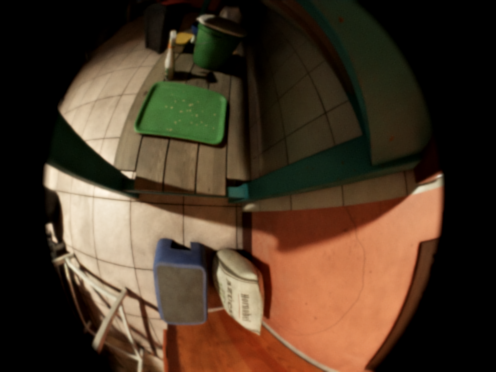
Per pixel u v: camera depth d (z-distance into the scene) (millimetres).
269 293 466
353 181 183
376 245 137
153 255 465
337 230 250
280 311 383
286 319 342
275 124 501
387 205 122
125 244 383
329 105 258
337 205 257
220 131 470
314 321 233
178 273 350
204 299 379
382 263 107
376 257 129
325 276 255
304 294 305
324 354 128
